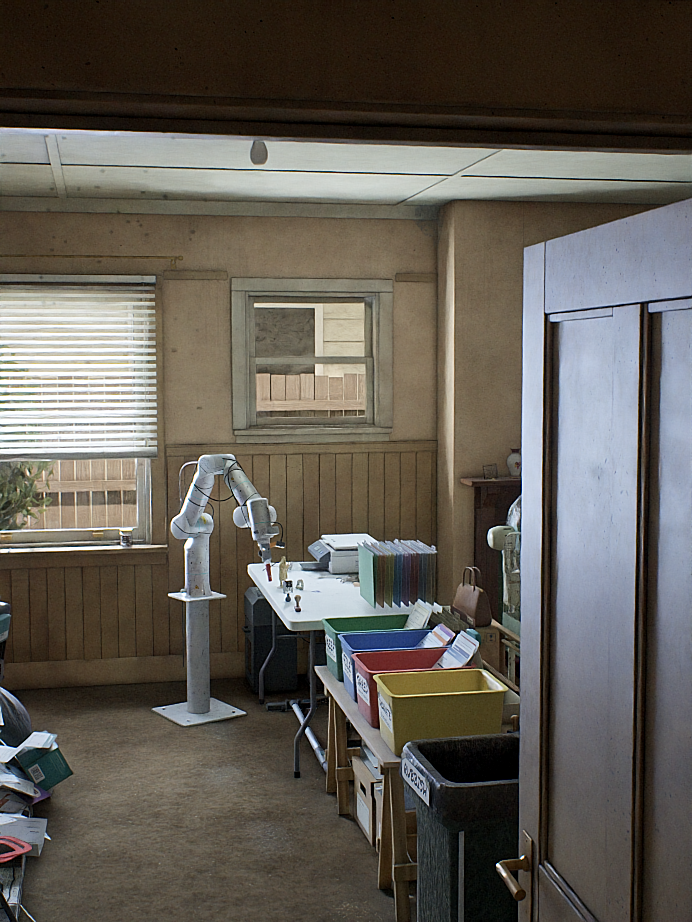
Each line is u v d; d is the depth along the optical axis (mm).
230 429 7085
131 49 896
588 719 1815
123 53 895
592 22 964
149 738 6030
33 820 4518
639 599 1600
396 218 7173
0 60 879
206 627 6393
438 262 7225
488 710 4060
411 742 3416
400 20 934
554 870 1962
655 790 1579
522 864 2061
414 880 4373
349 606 5549
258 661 6807
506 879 1994
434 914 3276
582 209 7037
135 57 897
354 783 4966
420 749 3405
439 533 7317
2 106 928
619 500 1653
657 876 1577
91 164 5628
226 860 4553
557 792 1957
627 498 1626
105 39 892
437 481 7338
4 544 6913
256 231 7024
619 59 971
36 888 4316
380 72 934
